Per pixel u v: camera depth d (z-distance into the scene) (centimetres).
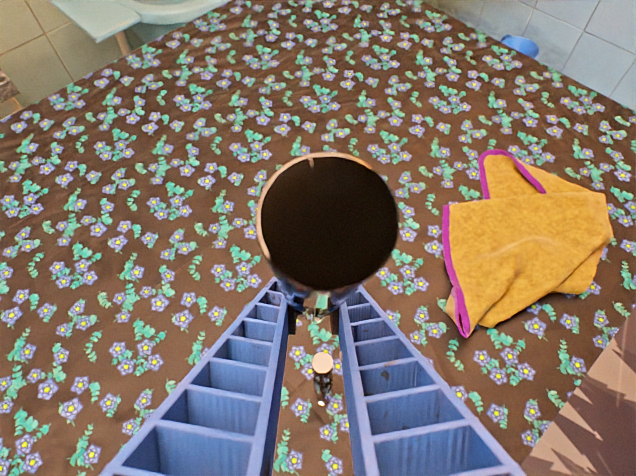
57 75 126.7
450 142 61.1
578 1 158.1
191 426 6.6
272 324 10.2
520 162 57.0
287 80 68.3
